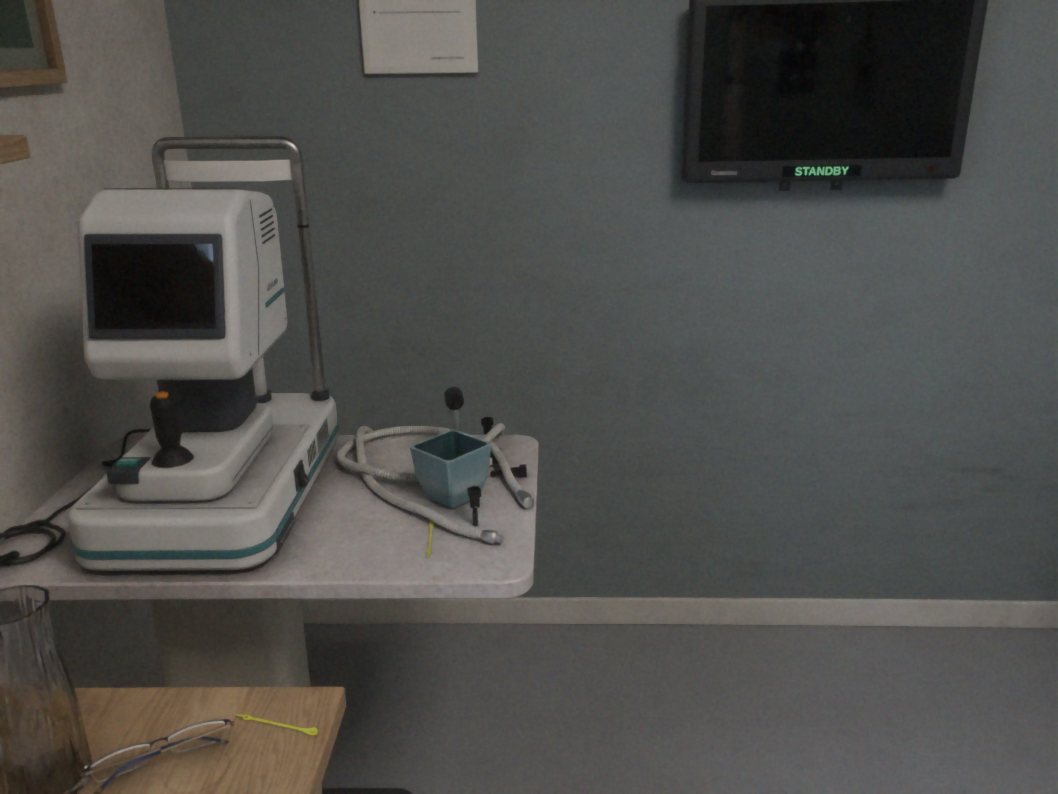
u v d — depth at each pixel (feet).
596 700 7.070
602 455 7.455
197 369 3.922
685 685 7.220
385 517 4.434
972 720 6.840
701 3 6.031
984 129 6.508
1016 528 7.590
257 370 5.038
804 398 7.240
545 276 6.948
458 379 7.256
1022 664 7.436
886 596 7.847
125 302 3.850
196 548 3.901
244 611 4.626
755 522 7.633
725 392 7.239
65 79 4.956
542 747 6.613
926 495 7.507
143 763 3.138
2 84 4.405
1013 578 7.753
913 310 6.972
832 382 7.188
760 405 7.270
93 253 3.838
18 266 4.624
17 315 4.612
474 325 7.097
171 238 3.826
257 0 6.329
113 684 5.584
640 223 6.791
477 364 7.208
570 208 6.765
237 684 4.782
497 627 7.959
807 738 6.672
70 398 5.095
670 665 7.450
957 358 7.096
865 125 6.270
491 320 7.080
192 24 6.394
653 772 6.379
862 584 7.812
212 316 3.844
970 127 6.505
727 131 6.303
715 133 6.310
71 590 3.948
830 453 7.399
